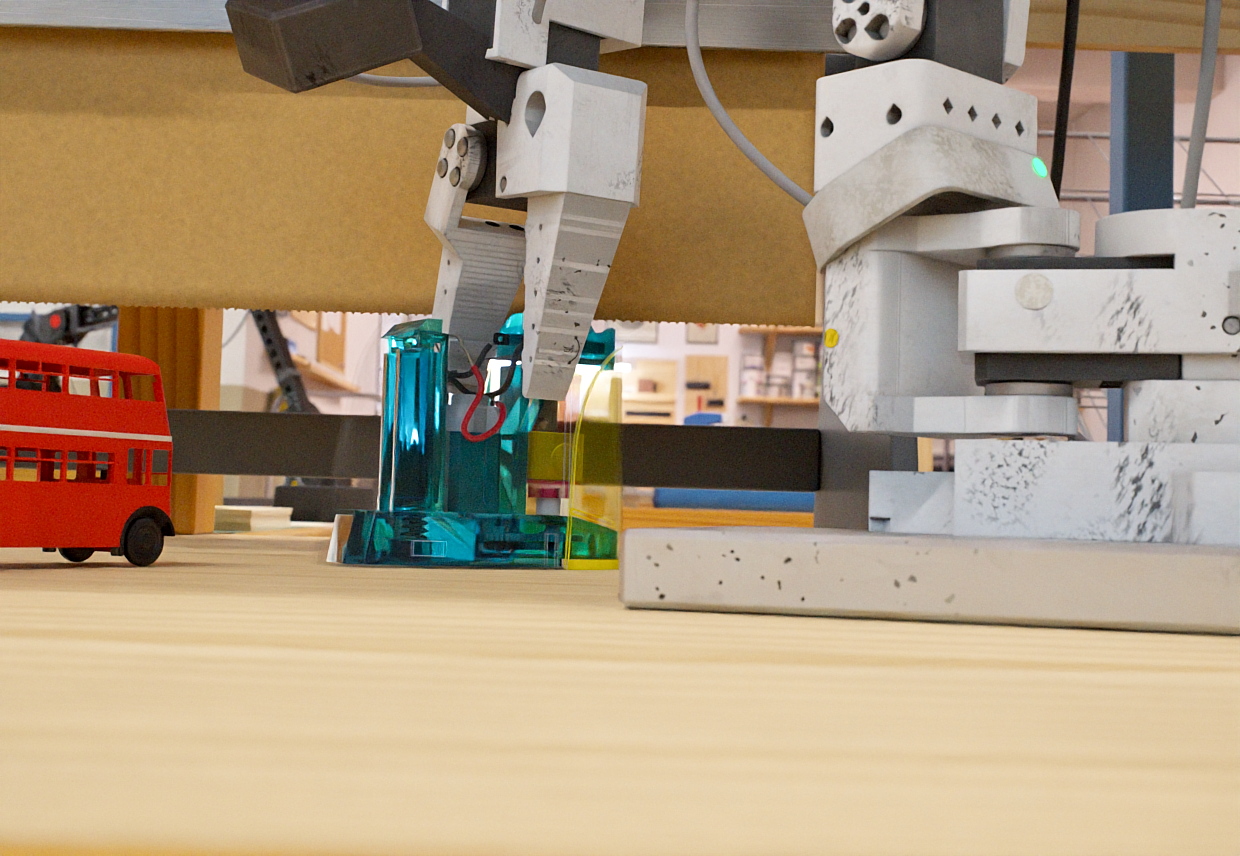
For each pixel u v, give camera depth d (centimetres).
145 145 58.4
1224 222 36.3
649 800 11.3
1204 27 77.0
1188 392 36.5
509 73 50.2
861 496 64.4
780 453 76.8
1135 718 17.0
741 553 32.1
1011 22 42.0
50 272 58.0
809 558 31.7
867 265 39.6
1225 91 756.2
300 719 15.0
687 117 58.7
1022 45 42.4
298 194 58.3
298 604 31.2
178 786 11.3
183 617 27.0
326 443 76.7
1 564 44.1
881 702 17.7
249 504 271.7
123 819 10.1
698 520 275.9
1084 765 13.6
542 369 50.7
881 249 39.4
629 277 58.2
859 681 19.9
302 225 58.2
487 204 54.3
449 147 53.3
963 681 20.3
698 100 58.7
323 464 76.6
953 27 40.1
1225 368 36.5
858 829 10.5
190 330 82.7
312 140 58.5
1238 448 35.4
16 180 58.3
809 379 977.6
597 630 26.8
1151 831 10.7
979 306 37.4
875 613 31.4
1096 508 36.0
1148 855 10.0
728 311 58.1
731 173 58.5
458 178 52.4
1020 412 37.6
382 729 14.5
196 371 82.5
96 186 58.3
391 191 58.4
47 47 58.6
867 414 39.2
